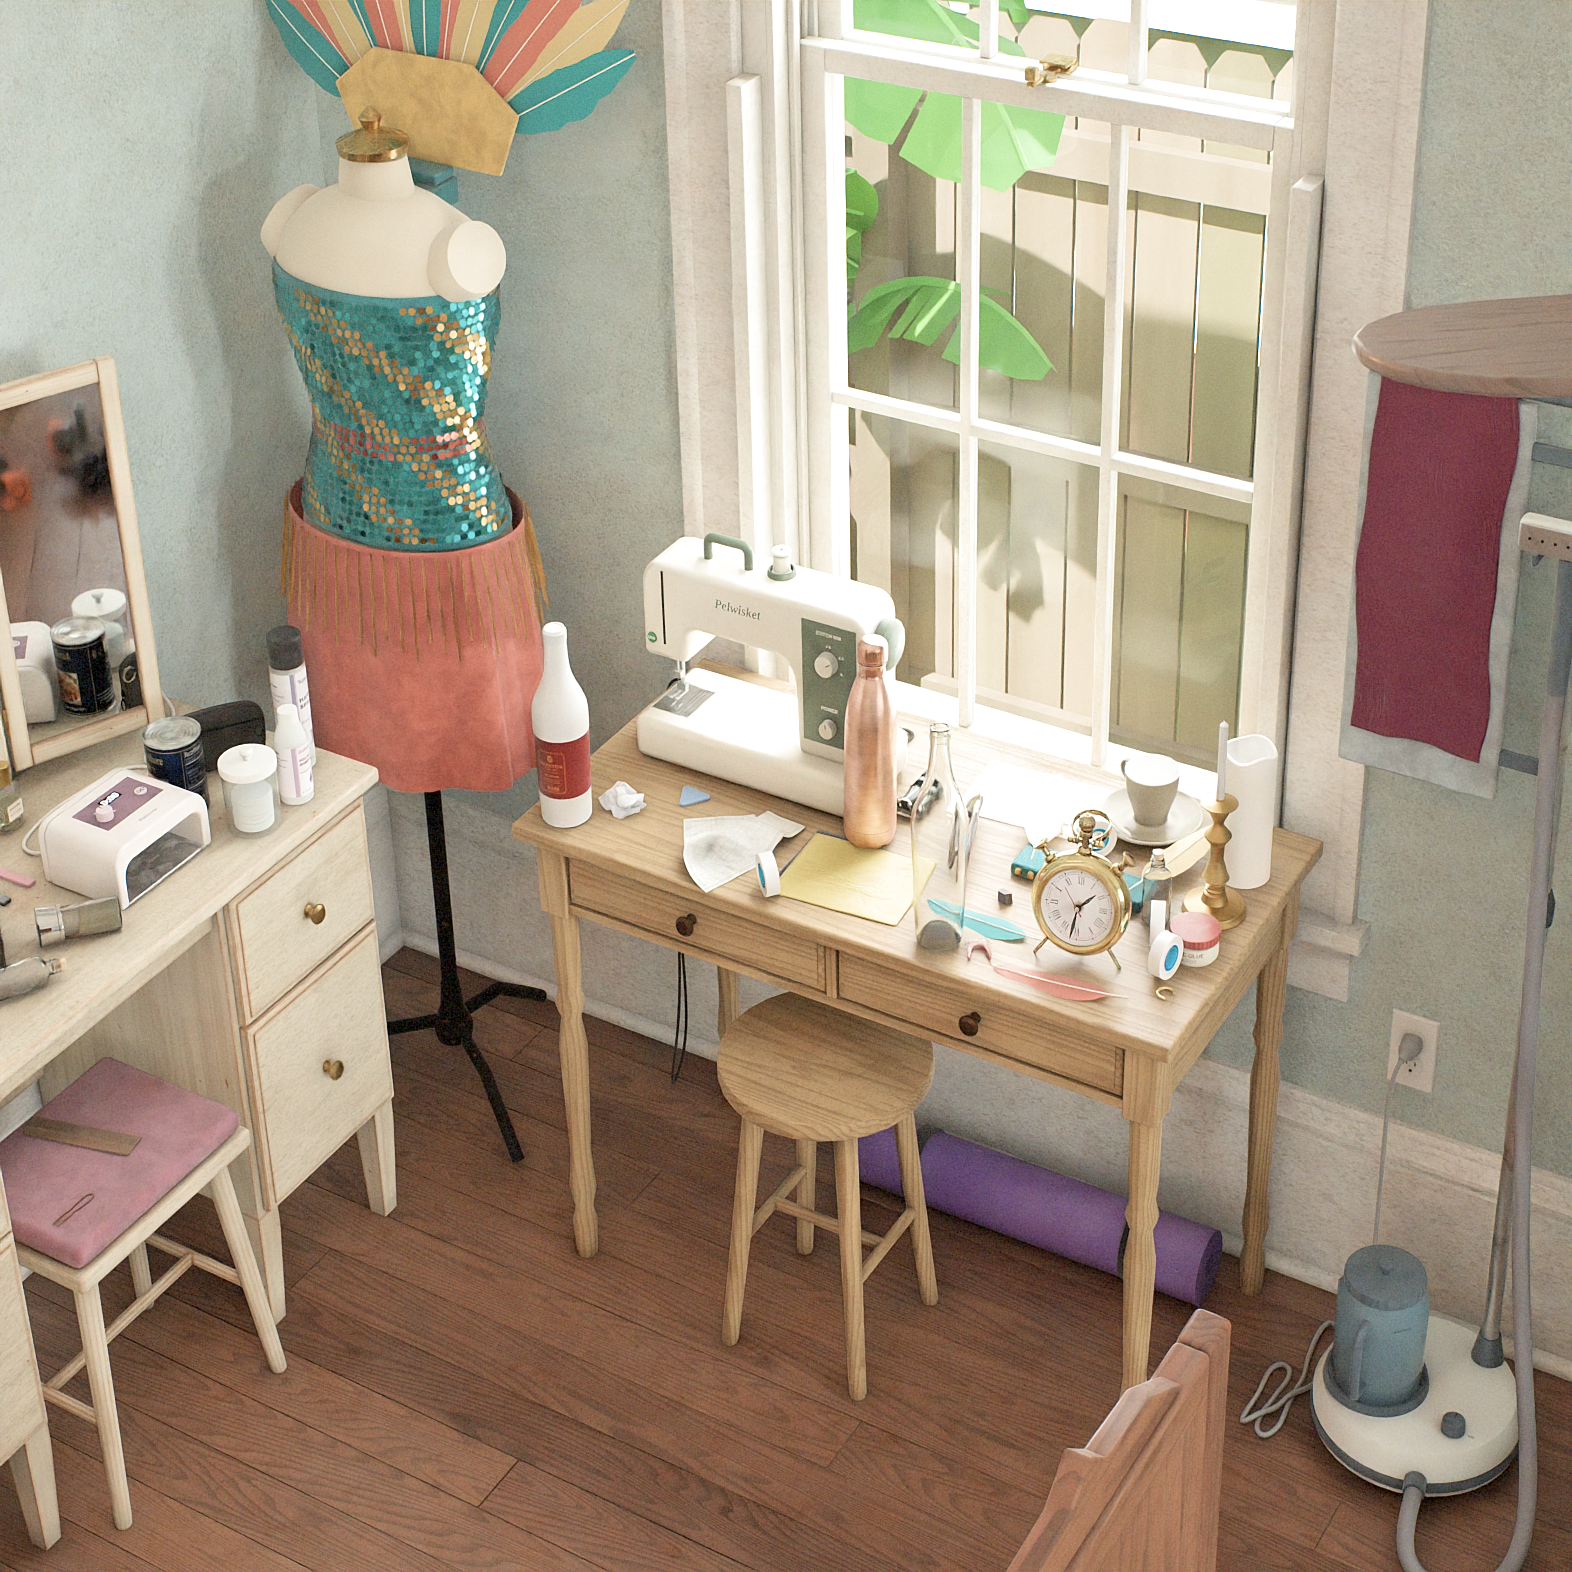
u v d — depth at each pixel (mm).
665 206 4322
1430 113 3615
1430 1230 4318
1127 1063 3788
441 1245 4614
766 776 4211
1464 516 3631
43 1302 4539
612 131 4317
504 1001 5146
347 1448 4252
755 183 4188
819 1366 4357
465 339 4183
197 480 4570
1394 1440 4062
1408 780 4038
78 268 4234
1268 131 3809
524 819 4209
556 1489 4169
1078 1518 1938
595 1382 4347
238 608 4731
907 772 4276
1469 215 3643
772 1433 4245
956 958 3887
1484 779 3782
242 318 4575
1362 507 3712
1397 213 3671
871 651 3979
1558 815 3751
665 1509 4130
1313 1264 4468
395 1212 4686
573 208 4418
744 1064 4189
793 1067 4179
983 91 4016
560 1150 4799
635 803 4205
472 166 4265
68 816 4048
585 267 4454
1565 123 3527
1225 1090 4424
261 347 4632
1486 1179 4229
